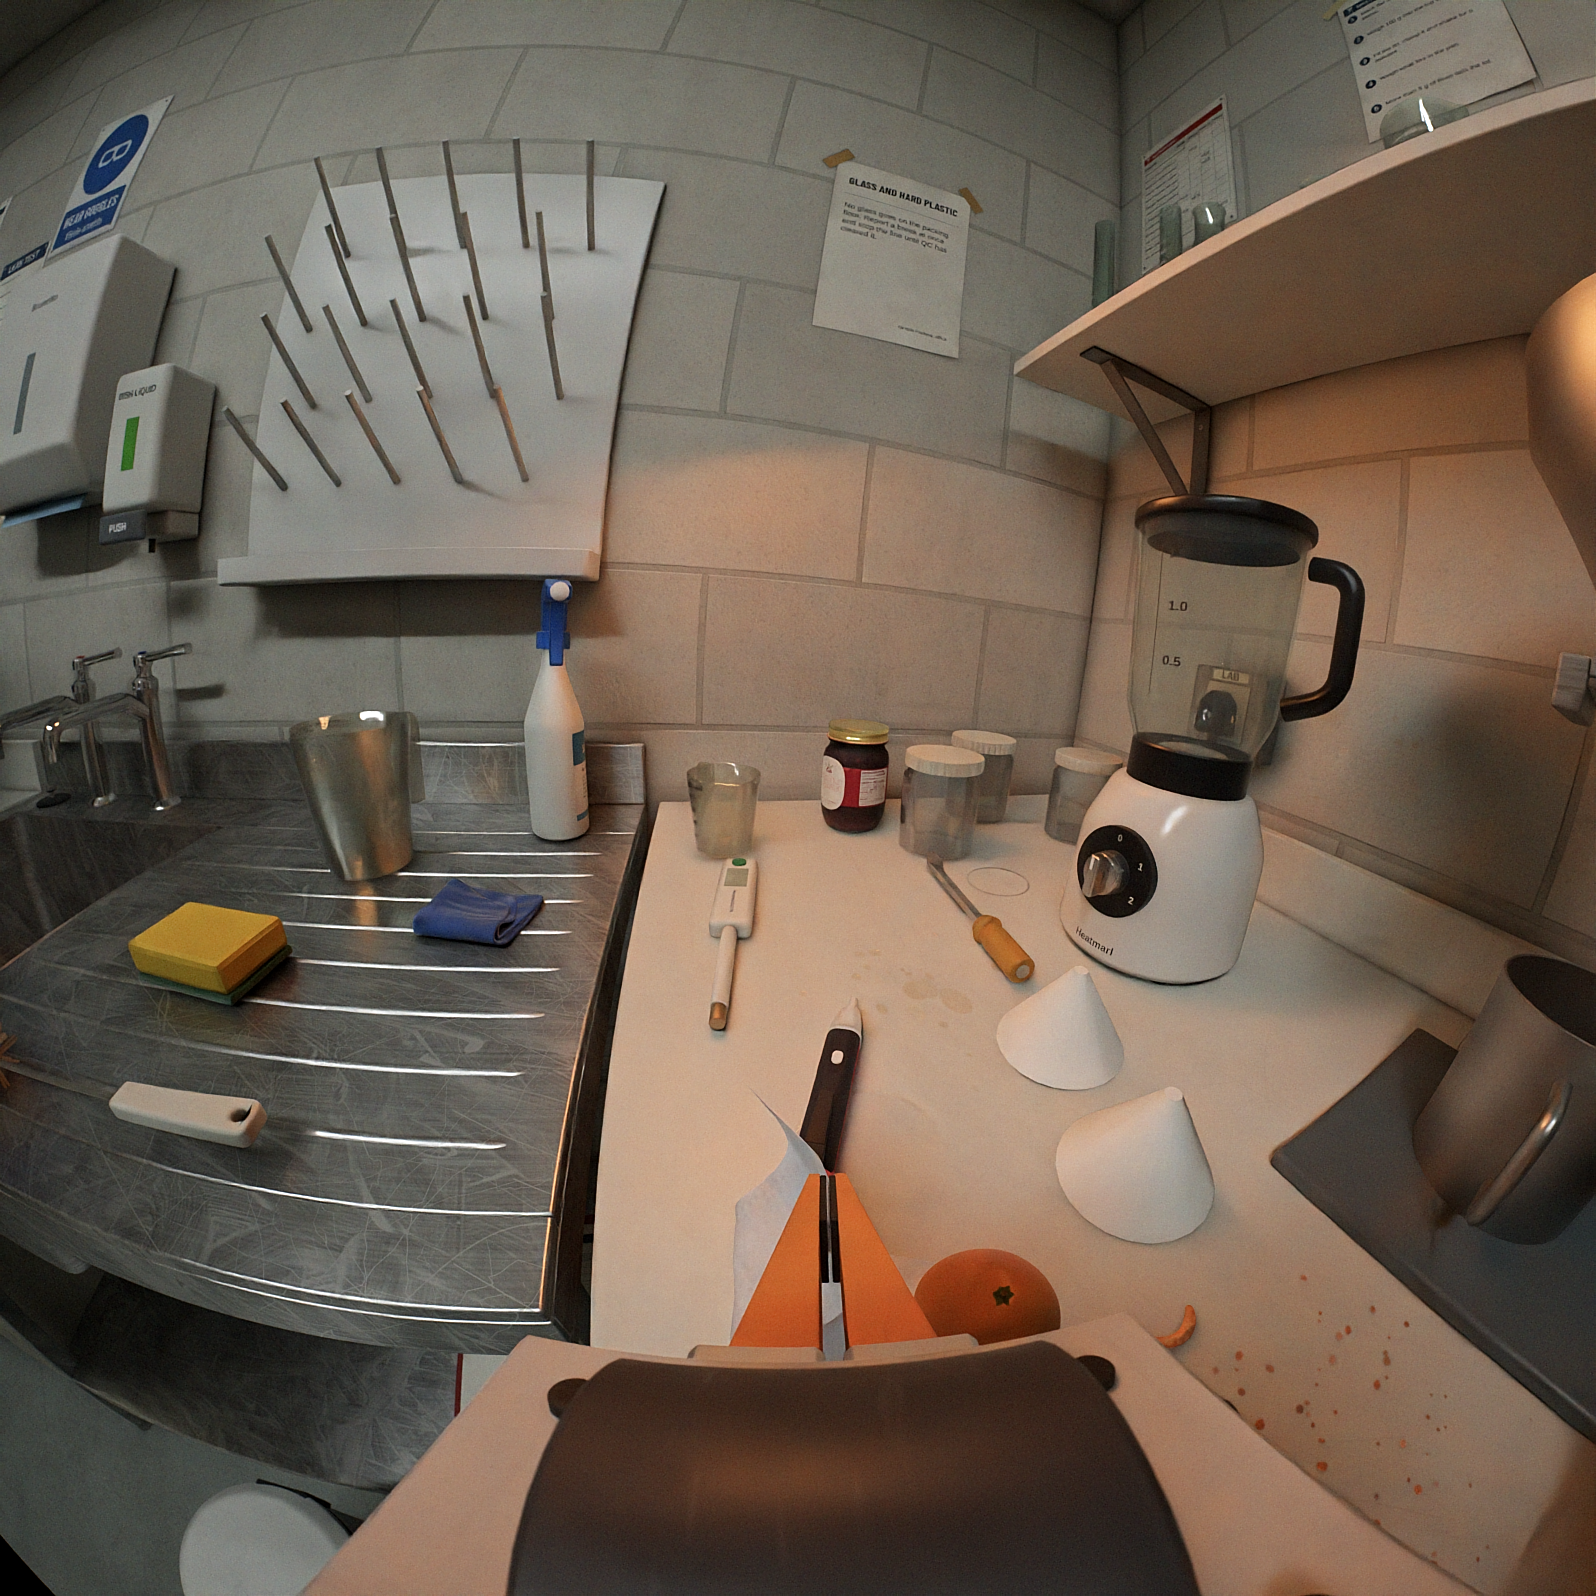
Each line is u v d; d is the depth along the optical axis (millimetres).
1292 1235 167
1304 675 503
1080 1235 182
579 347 467
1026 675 820
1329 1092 255
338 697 460
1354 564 437
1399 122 159
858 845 601
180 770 353
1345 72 252
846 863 551
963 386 665
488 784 554
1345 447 425
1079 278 675
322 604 427
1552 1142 115
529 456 484
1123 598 771
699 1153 206
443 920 303
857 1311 69
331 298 311
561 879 428
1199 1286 151
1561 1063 122
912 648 740
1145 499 714
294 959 229
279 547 374
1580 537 138
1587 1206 112
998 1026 322
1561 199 104
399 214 310
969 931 443
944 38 464
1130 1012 345
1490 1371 72
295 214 242
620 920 425
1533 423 139
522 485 490
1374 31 190
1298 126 341
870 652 719
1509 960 183
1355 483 423
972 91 515
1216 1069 285
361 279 321
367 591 450
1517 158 100
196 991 157
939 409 662
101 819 243
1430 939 350
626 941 627
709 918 413
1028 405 706
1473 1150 149
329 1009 207
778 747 704
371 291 334
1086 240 659
